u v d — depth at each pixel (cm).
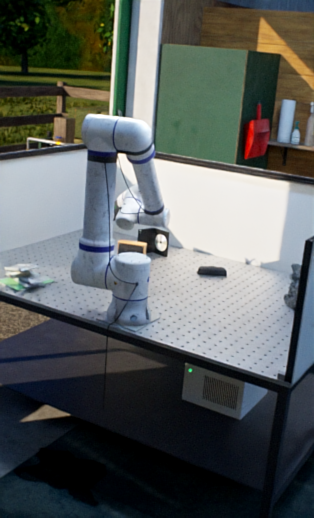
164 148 459.8
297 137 454.3
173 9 449.4
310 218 373.3
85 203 291.6
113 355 391.2
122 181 432.4
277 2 636.6
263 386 263.7
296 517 300.6
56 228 421.4
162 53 444.5
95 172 284.7
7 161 370.5
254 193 387.3
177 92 445.2
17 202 385.0
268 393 361.4
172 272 372.7
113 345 404.1
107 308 314.8
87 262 294.5
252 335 297.6
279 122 459.3
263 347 286.2
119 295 293.9
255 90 438.3
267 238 389.4
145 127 277.6
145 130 277.1
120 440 349.4
